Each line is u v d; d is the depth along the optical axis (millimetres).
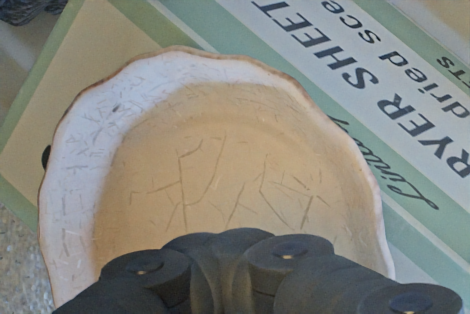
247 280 249
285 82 295
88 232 333
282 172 316
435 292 230
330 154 302
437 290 231
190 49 303
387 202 317
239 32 343
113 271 246
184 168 326
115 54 336
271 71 296
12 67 481
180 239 259
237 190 322
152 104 319
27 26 475
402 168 334
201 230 328
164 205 331
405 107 364
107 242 335
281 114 308
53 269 331
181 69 308
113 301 235
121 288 238
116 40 335
